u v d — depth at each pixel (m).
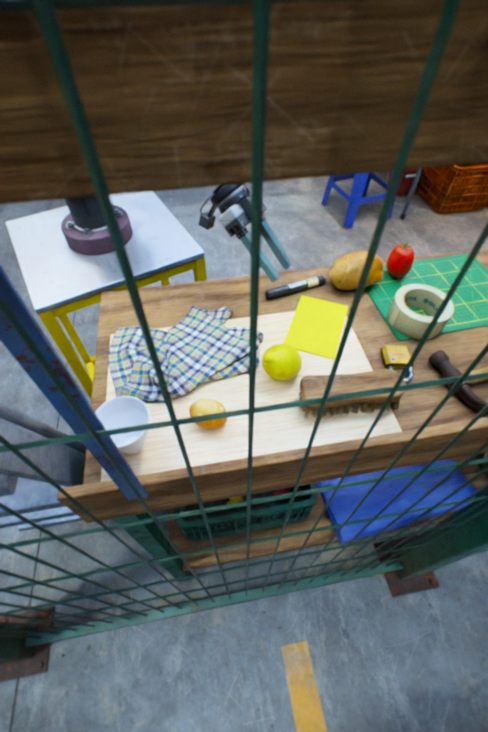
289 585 1.120
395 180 0.128
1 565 1.221
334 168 0.153
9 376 1.696
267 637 1.102
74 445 0.637
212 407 0.568
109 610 1.144
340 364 0.673
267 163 0.146
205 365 0.650
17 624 0.778
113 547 1.254
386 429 0.592
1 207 2.601
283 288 0.776
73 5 0.085
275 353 0.598
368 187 2.615
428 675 1.049
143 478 0.463
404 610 1.143
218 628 1.116
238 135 0.136
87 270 0.882
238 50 0.117
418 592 1.173
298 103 0.132
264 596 1.103
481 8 0.119
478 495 1.076
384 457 0.532
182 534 1.112
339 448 0.488
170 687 1.034
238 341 0.672
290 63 0.122
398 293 0.718
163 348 0.686
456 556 0.875
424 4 0.116
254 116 0.105
